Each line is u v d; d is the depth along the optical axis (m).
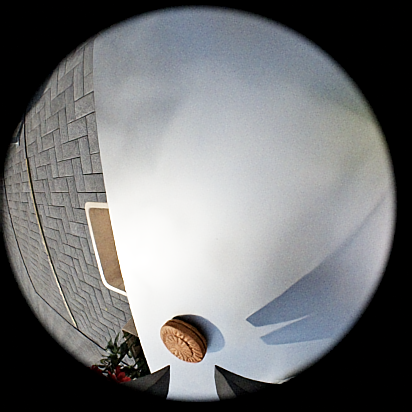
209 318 0.130
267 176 0.089
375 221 0.071
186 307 0.137
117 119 0.124
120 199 0.141
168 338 0.138
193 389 0.171
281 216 0.091
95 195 0.990
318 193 0.080
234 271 0.110
